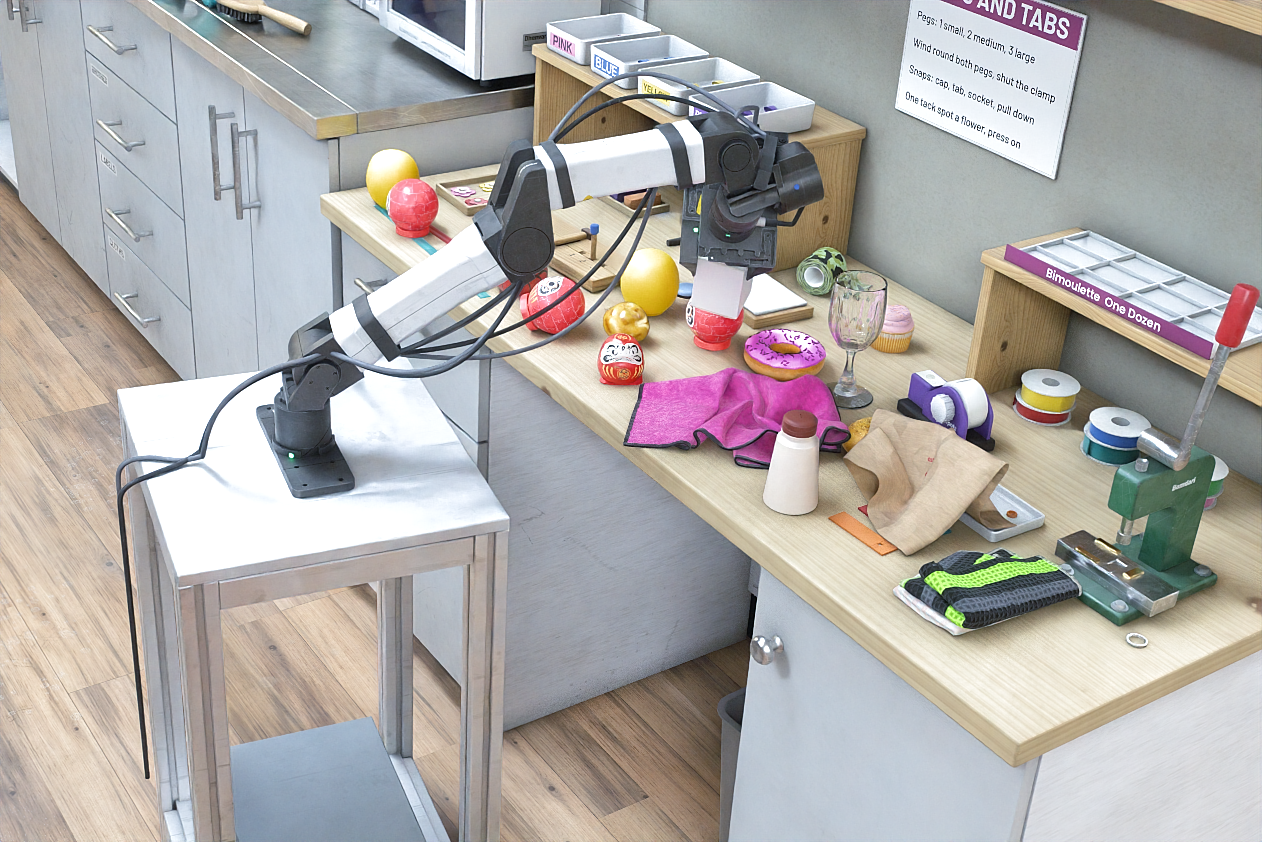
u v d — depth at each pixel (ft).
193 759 5.928
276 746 7.401
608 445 8.342
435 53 9.011
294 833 6.943
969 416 6.476
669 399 6.732
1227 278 6.411
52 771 8.366
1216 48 6.215
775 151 6.229
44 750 8.495
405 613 7.532
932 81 7.435
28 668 9.050
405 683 7.726
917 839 5.743
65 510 10.400
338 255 8.699
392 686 7.703
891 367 7.167
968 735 5.388
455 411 7.962
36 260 13.515
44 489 10.592
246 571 5.639
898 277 7.949
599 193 6.005
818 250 7.791
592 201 8.594
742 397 6.748
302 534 5.796
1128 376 6.927
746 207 6.175
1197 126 6.363
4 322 12.540
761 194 6.177
